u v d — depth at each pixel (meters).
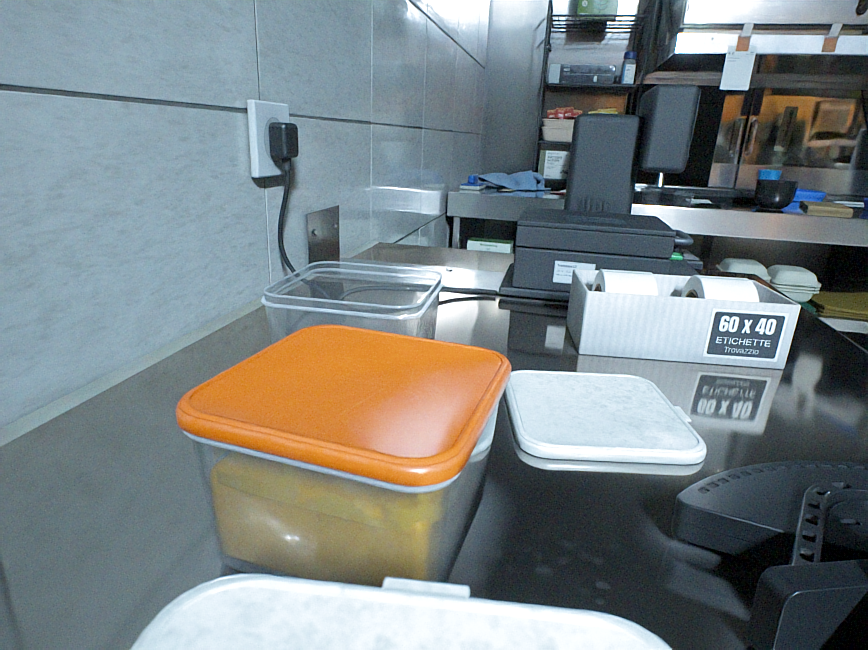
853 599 0.221
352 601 0.143
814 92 2.046
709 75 2.006
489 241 1.873
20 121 0.365
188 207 0.541
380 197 1.120
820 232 1.541
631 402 0.442
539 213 0.783
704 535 0.286
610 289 0.558
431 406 0.248
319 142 0.813
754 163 2.159
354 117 0.935
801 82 2.041
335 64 0.837
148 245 0.493
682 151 0.792
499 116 2.305
